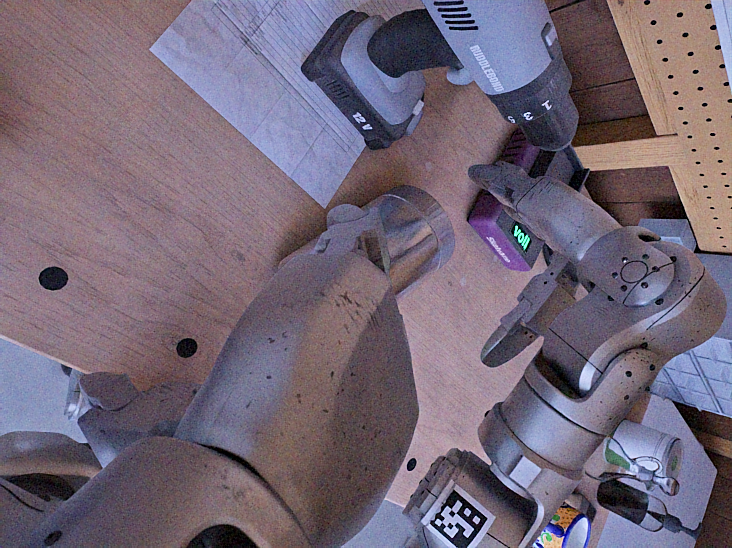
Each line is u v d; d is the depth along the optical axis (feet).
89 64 1.130
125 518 0.269
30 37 1.055
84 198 1.156
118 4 1.153
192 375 1.378
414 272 1.439
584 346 0.836
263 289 0.471
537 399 0.883
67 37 1.097
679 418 4.481
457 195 2.005
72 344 1.177
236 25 1.335
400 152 1.777
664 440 3.017
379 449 0.463
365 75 1.368
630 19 1.750
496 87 1.136
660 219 2.604
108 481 0.300
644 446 3.048
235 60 1.345
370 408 0.448
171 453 0.312
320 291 0.429
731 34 1.241
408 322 1.911
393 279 1.381
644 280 0.811
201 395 0.389
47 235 1.118
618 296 0.845
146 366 1.294
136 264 1.248
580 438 0.850
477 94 2.008
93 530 0.263
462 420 2.212
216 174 1.352
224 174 1.367
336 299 0.430
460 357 2.147
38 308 1.124
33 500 0.343
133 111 1.201
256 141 1.413
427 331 1.988
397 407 0.508
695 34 1.592
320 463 0.370
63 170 1.123
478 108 2.023
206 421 0.359
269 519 0.298
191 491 0.288
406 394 0.534
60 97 1.102
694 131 1.923
